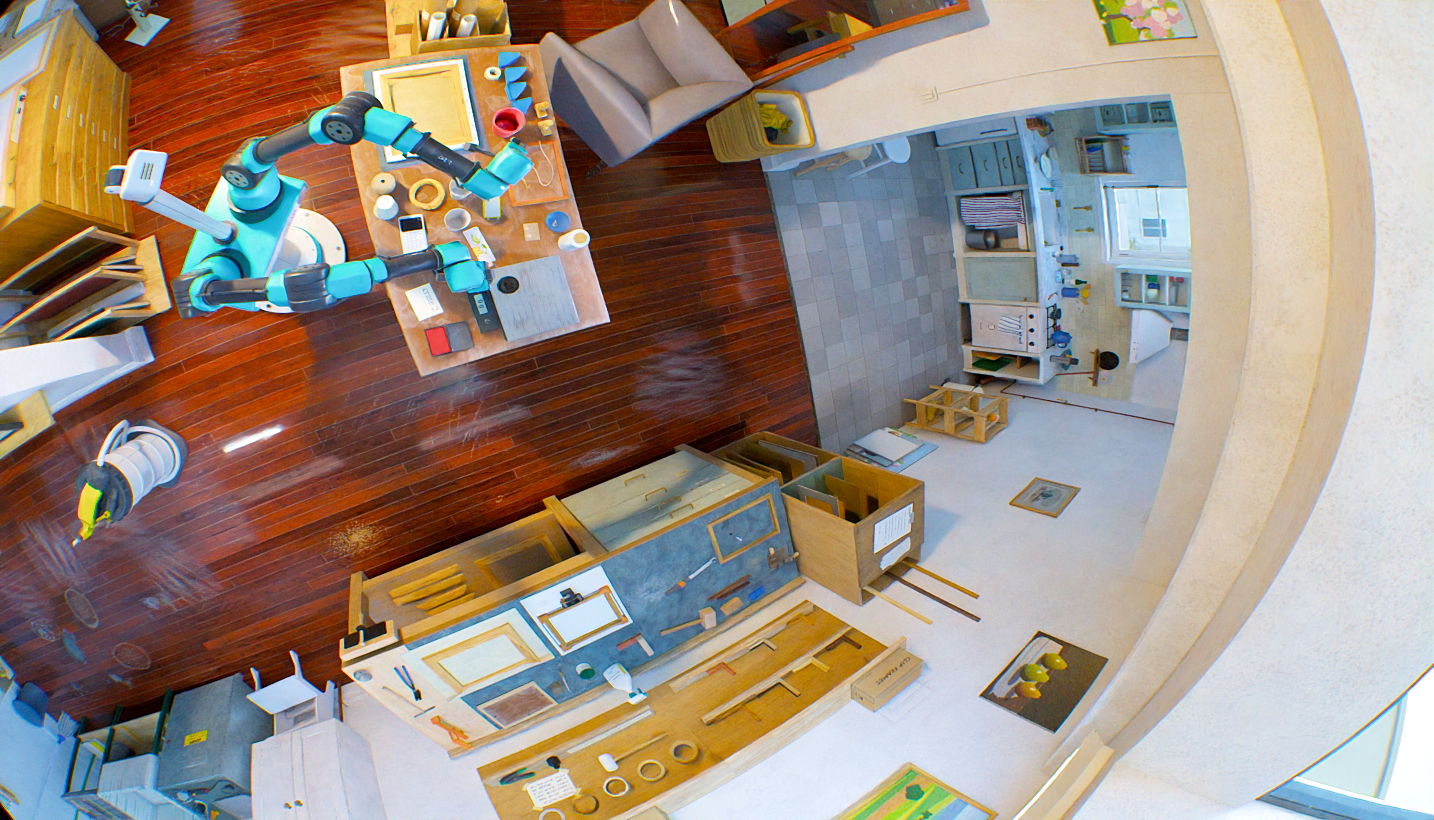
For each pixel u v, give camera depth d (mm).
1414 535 170
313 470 1817
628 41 1685
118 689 981
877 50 1828
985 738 1420
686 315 2802
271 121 1268
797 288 3225
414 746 1628
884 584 2425
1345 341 293
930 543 2721
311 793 1034
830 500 2411
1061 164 3388
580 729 1765
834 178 3181
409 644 1453
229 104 1094
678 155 2494
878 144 3351
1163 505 1765
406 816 1204
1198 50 828
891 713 1663
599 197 2321
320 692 1750
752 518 2293
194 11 666
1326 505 267
